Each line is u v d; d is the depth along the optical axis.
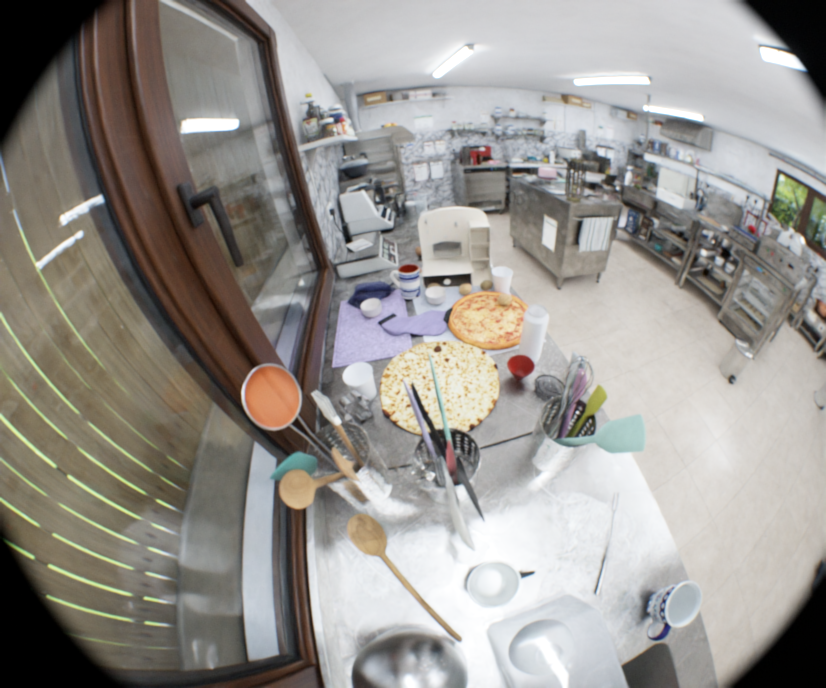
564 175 2.988
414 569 0.406
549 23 0.801
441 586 0.375
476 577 0.375
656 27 0.414
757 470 0.782
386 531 0.471
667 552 0.303
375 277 1.231
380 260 1.323
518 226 2.934
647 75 1.186
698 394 1.385
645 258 2.905
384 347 0.874
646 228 2.736
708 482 0.927
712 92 0.805
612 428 0.341
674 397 1.433
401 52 1.466
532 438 0.532
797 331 1.383
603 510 0.425
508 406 0.665
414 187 4.342
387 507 0.511
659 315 2.069
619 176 4.548
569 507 0.451
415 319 0.939
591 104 3.440
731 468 0.905
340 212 1.820
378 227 1.845
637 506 0.406
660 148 2.093
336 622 0.318
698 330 1.836
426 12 0.789
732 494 0.787
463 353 0.805
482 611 0.326
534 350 0.715
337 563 0.418
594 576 0.327
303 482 0.317
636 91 1.866
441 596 0.360
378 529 0.468
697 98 1.139
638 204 4.224
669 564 0.281
